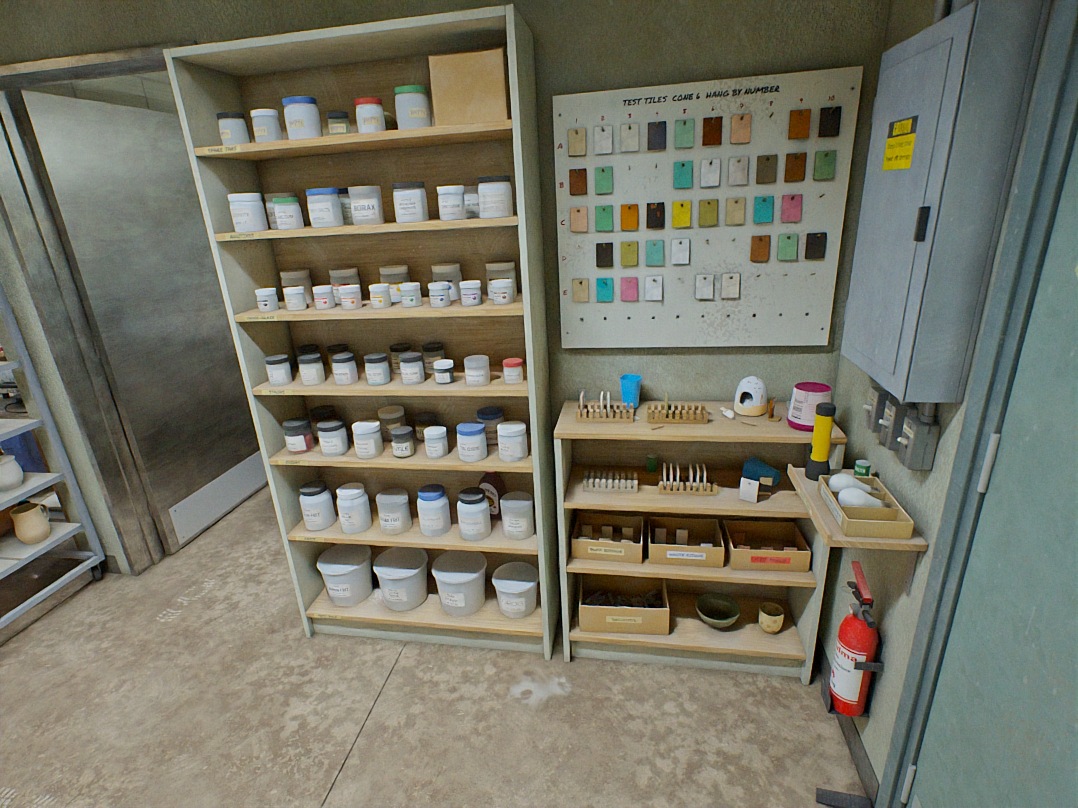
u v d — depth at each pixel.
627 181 1.628
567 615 1.908
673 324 1.747
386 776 1.623
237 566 2.642
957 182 0.952
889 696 1.370
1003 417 0.962
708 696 1.814
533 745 1.688
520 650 2.040
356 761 1.673
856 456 1.588
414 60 1.639
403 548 2.195
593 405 1.767
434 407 2.027
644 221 1.658
